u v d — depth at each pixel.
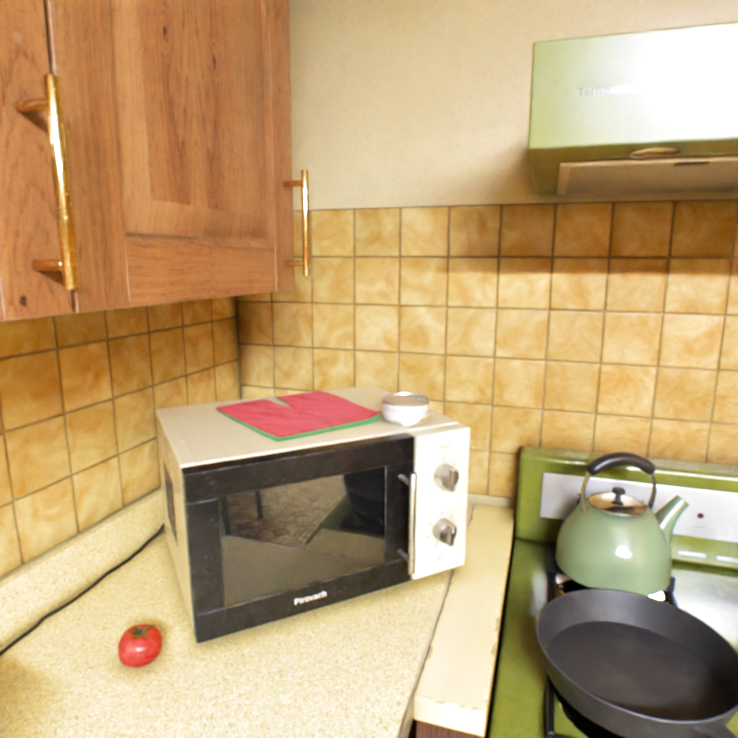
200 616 0.775
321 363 1.342
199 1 0.651
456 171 1.157
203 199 0.687
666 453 1.132
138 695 0.704
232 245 0.757
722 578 1.032
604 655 0.763
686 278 1.060
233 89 0.733
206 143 0.685
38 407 0.853
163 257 0.622
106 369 0.984
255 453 0.805
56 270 0.458
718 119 0.600
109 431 1.000
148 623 0.848
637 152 0.664
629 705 0.675
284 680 0.733
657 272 1.074
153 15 0.579
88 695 0.703
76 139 0.496
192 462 0.767
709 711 0.663
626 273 1.092
